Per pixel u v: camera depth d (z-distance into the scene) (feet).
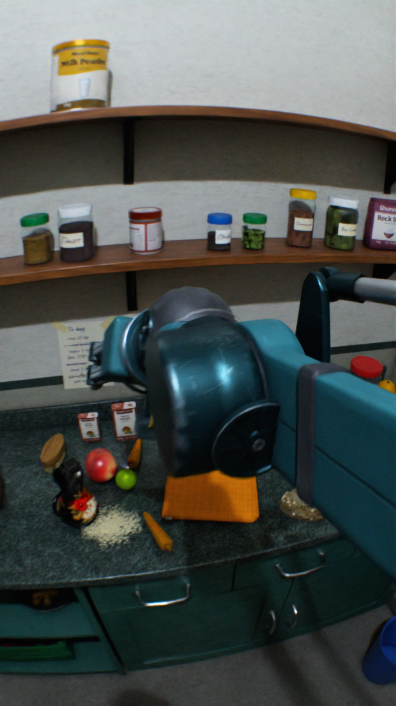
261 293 4.007
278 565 3.264
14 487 3.326
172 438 0.824
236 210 3.527
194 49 2.676
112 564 2.776
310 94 3.090
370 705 3.672
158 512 3.247
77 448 3.839
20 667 3.742
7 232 3.080
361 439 0.566
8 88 2.445
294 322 4.268
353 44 2.863
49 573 2.633
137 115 2.327
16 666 3.740
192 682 4.137
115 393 4.146
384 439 0.514
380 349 4.771
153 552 2.903
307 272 4.015
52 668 3.838
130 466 3.638
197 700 3.903
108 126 2.875
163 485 3.509
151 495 3.402
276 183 3.480
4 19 2.065
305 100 3.114
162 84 2.792
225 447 0.828
